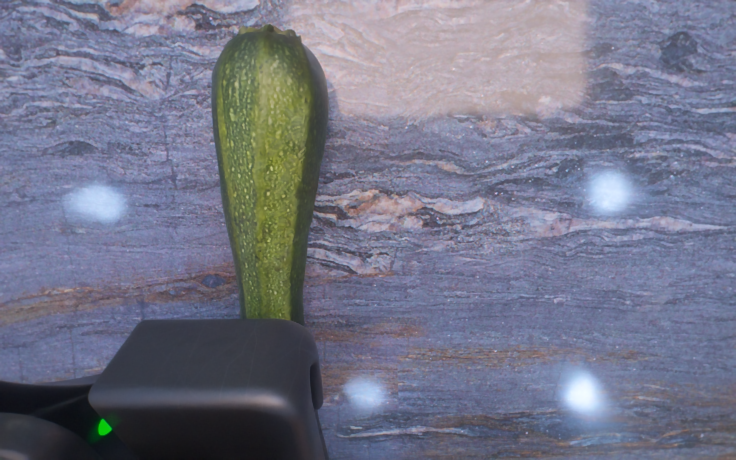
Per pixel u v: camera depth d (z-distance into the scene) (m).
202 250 0.146
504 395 0.160
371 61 0.127
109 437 0.078
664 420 0.161
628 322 0.150
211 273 0.148
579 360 0.155
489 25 0.124
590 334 0.152
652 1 0.121
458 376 0.158
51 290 0.151
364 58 0.127
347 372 0.158
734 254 0.142
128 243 0.146
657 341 0.152
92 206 0.142
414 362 0.156
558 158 0.134
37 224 0.144
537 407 0.161
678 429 0.162
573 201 0.138
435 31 0.125
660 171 0.135
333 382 0.160
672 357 0.153
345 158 0.136
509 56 0.126
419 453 0.168
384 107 0.131
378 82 0.129
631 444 0.165
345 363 0.157
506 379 0.158
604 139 0.132
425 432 0.165
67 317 0.154
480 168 0.136
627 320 0.150
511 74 0.128
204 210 0.142
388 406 0.162
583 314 0.149
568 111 0.130
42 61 0.129
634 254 0.143
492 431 0.164
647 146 0.133
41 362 0.160
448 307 0.150
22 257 0.148
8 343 0.158
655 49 0.125
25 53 0.129
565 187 0.137
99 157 0.137
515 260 0.144
